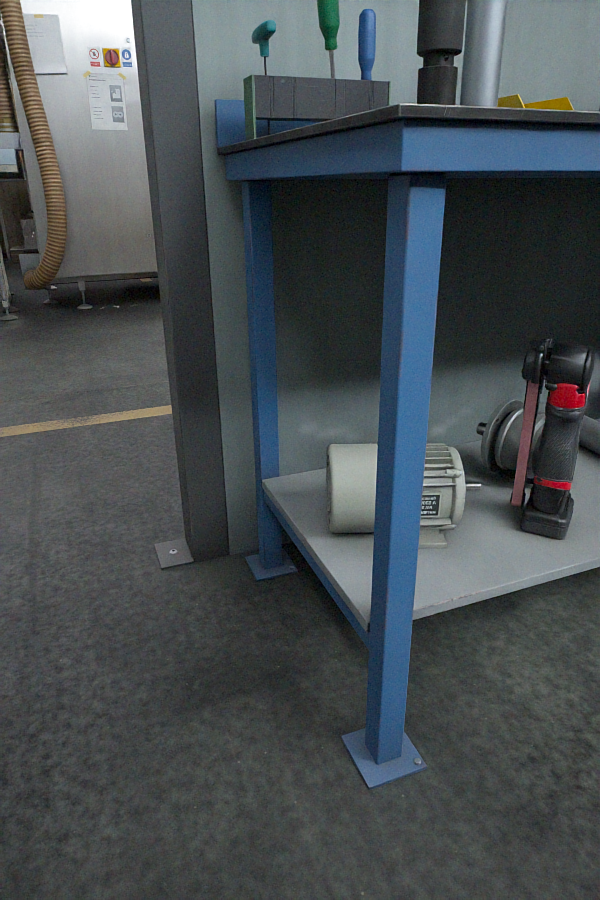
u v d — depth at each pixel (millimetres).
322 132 613
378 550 713
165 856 724
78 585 1226
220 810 778
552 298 1376
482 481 1145
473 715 912
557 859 713
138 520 1463
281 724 902
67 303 4261
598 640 1057
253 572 1250
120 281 5227
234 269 1093
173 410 1226
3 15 3200
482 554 920
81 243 3851
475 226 1237
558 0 1122
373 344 1254
